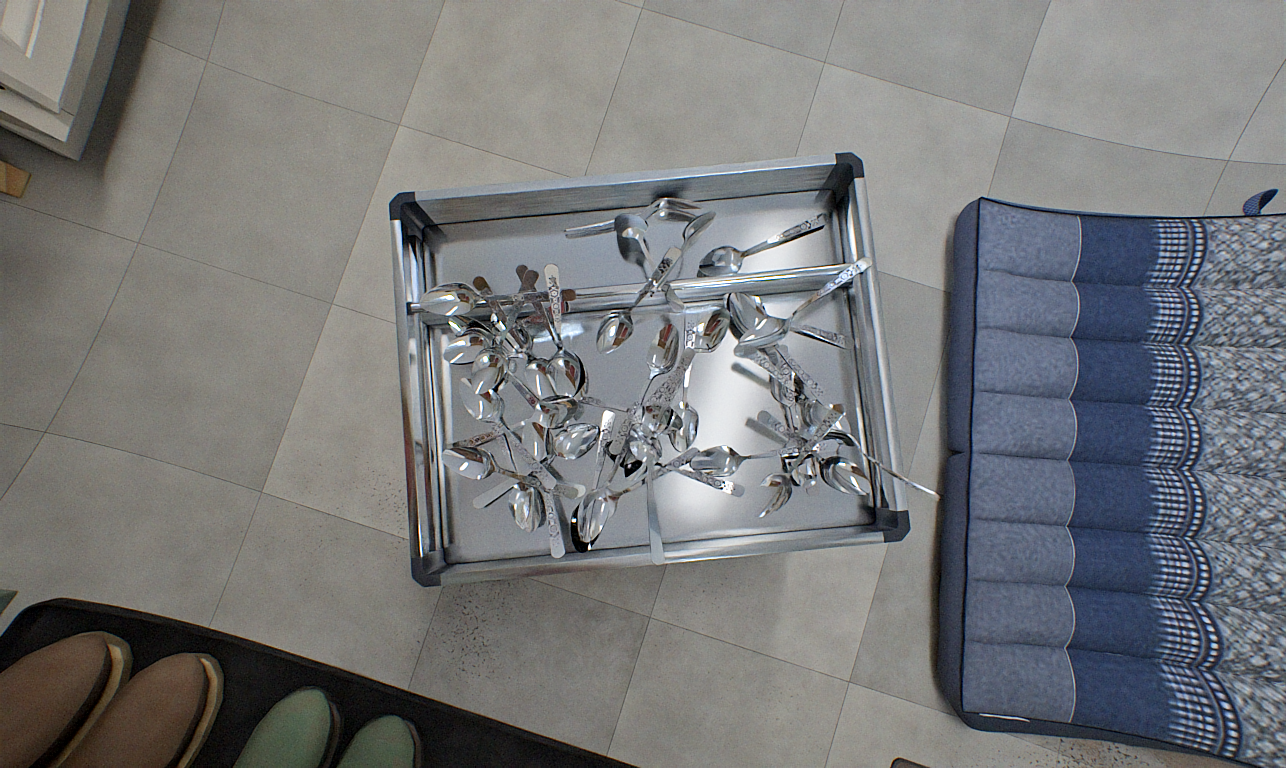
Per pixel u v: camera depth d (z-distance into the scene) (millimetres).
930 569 1009
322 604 1004
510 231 671
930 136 1074
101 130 1071
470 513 644
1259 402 946
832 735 987
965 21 1092
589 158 1070
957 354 981
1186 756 987
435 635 999
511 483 637
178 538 1013
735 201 674
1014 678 900
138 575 1008
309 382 1035
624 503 645
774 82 1082
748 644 999
